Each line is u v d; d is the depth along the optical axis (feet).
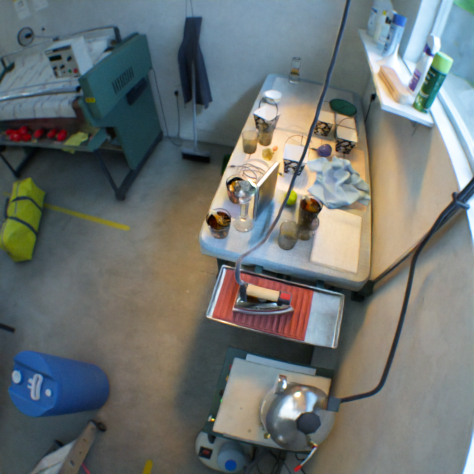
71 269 6.322
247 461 3.483
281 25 4.603
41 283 6.100
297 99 4.947
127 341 5.478
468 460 0.735
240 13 4.556
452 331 1.439
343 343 3.739
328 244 3.310
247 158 4.056
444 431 1.070
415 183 2.569
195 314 5.818
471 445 0.782
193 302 5.954
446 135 2.028
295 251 3.282
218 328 5.665
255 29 4.846
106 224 6.992
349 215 3.504
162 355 5.354
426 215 2.231
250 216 3.535
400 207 2.904
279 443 1.942
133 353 5.350
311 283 6.146
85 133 6.009
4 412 4.224
